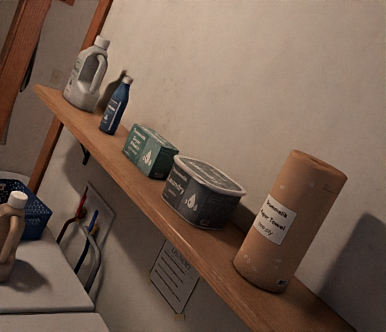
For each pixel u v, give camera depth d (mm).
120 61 1922
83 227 1840
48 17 3708
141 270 1567
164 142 1380
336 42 1161
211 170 1244
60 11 3737
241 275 988
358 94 1090
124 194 1723
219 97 1440
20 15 2907
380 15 1085
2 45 3092
